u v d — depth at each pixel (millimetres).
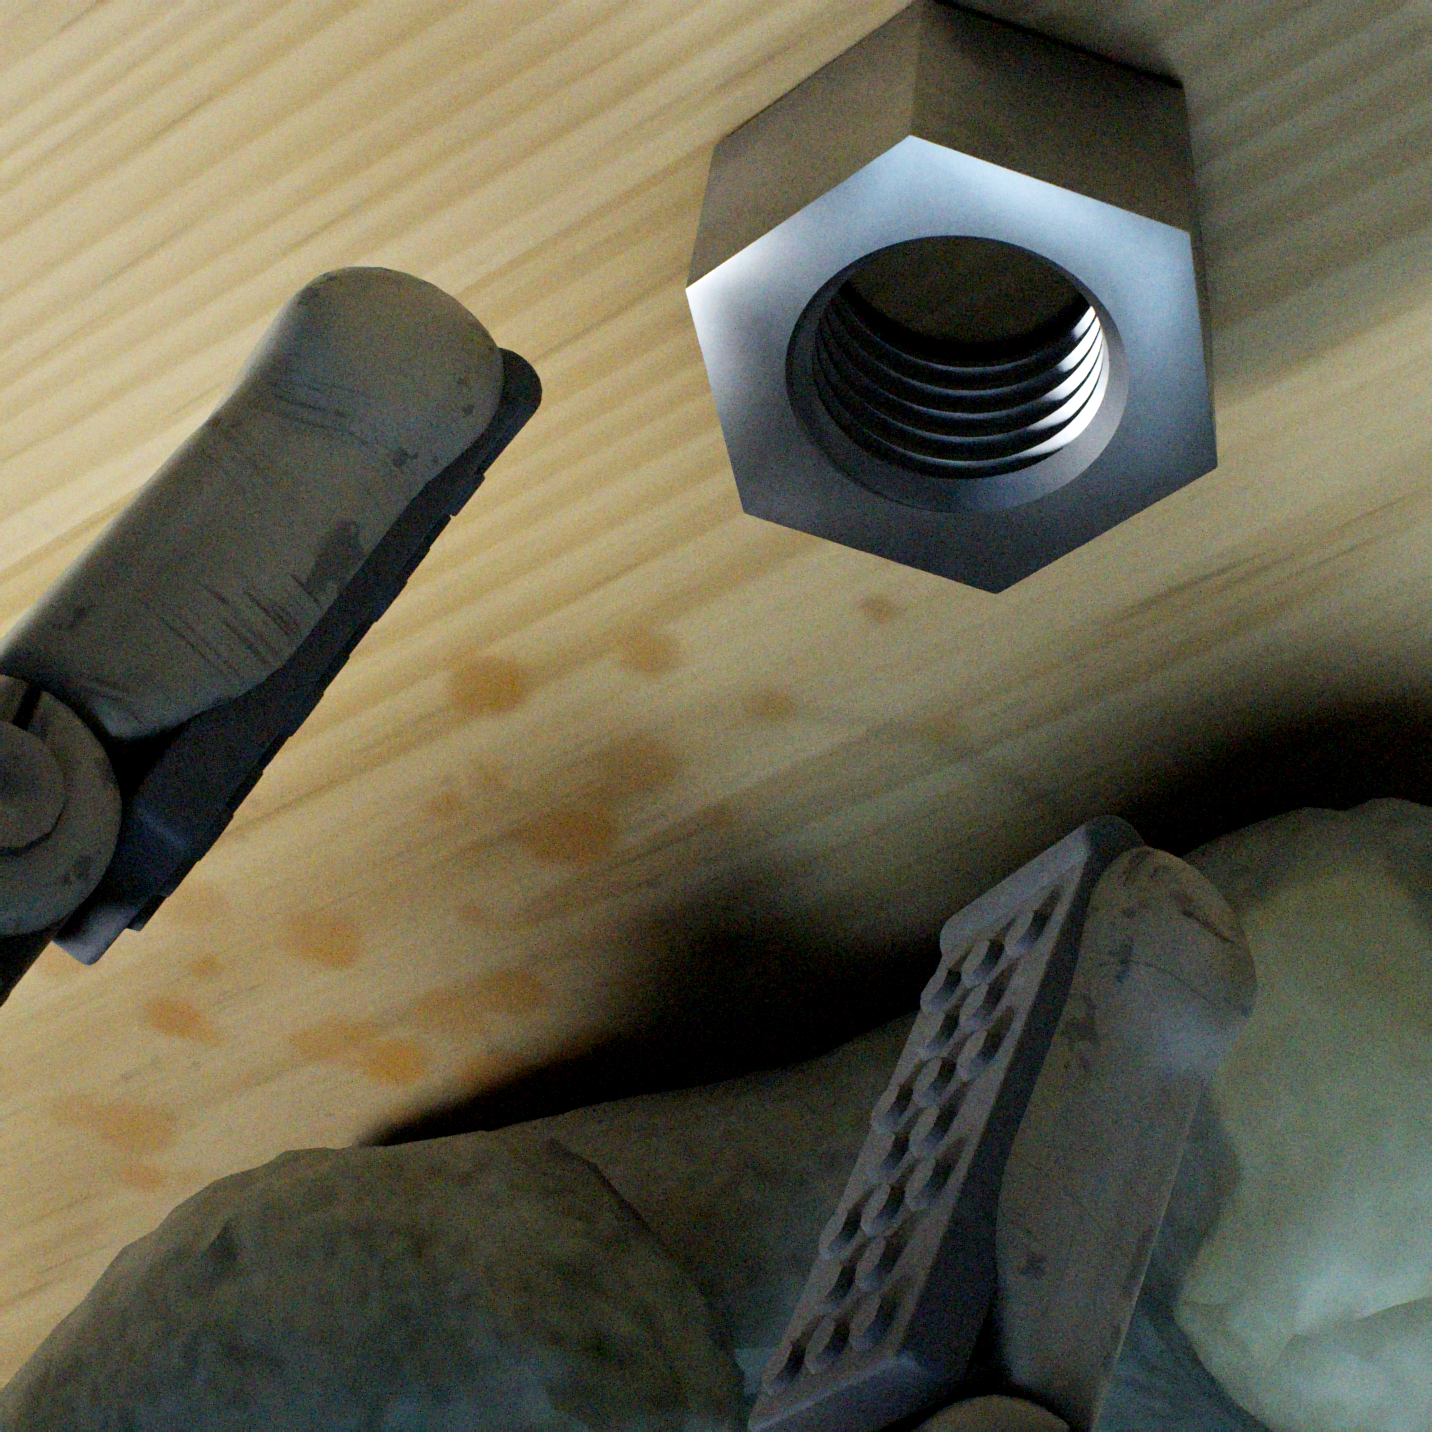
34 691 119
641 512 199
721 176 172
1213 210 176
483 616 207
